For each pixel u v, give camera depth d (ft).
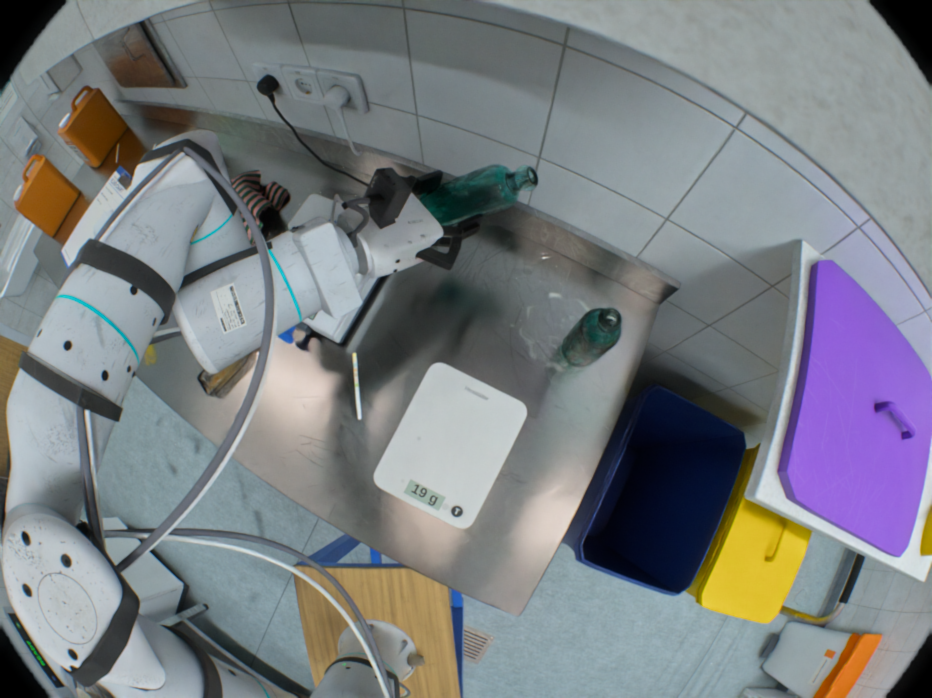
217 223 1.149
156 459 4.831
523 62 1.245
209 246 1.173
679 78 0.986
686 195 1.465
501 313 2.244
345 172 2.324
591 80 1.189
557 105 1.383
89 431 0.602
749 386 2.595
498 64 1.303
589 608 4.466
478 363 2.179
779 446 1.044
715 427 2.712
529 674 4.238
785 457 1.008
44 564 0.301
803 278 1.187
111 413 0.710
